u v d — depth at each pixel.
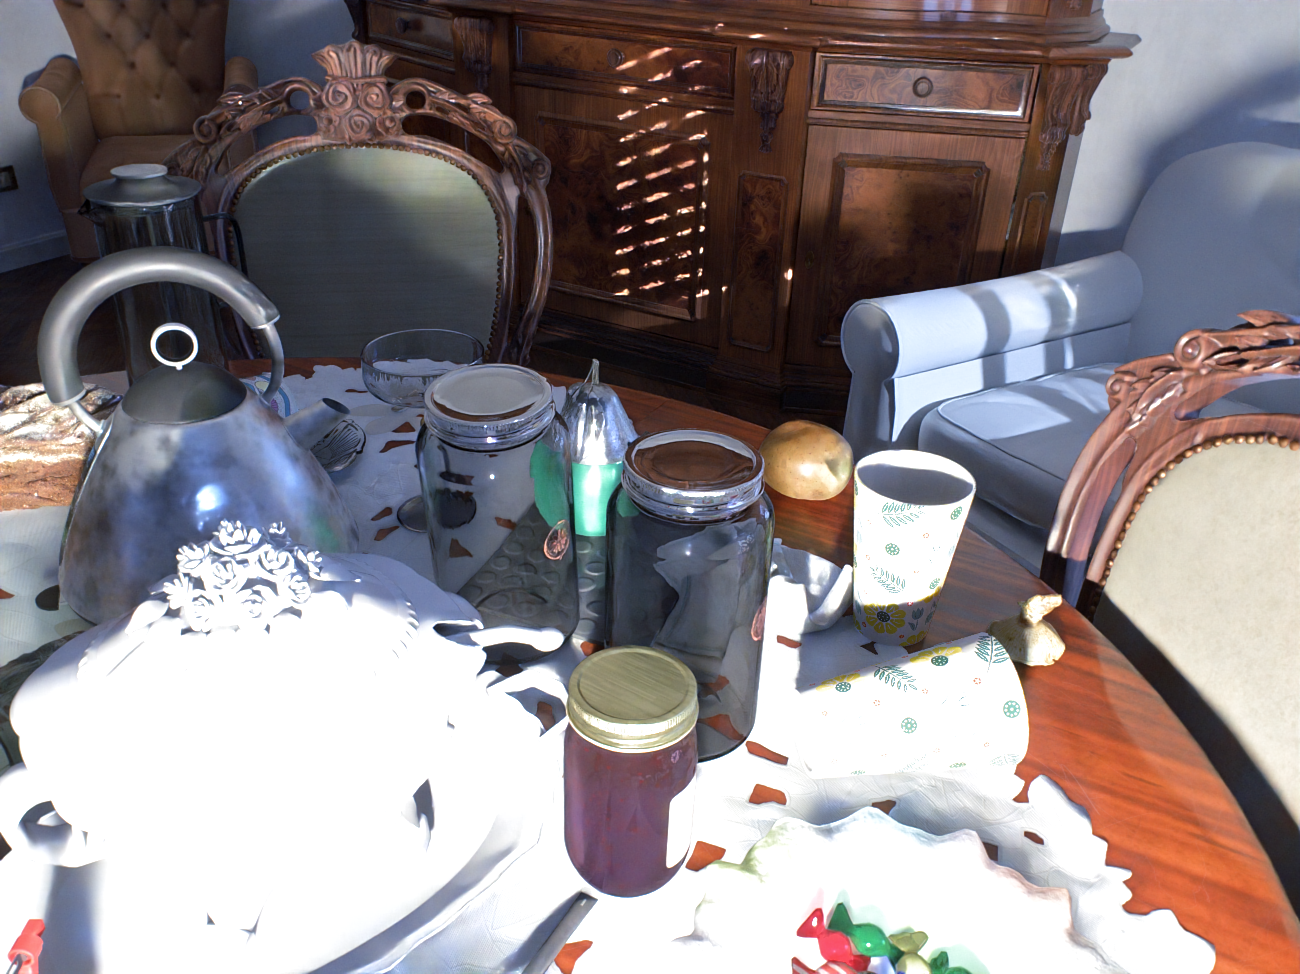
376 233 1.619
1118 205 2.928
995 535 1.981
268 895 0.643
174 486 0.799
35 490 0.998
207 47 3.799
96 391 1.006
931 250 2.809
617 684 0.615
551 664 0.843
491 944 0.625
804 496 1.046
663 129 2.906
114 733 0.534
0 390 1.007
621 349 3.245
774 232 2.850
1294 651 0.827
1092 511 1.051
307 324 1.636
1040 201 2.725
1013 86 2.594
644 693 0.609
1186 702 0.909
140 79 3.767
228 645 0.551
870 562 0.843
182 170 1.551
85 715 0.552
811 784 0.741
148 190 1.058
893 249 2.824
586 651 0.860
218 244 1.592
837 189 2.771
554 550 0.798
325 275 1.621
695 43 2.760
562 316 3.327
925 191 2.742
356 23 3.466
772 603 0.889
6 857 0.648
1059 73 2.530
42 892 0.637
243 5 4.122
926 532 0.808
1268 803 0.836
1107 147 2.884
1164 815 0.728
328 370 1.308
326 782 0.554
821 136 2.724
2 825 0.535
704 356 3.132
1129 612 0.974
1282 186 2.132
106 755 0.531
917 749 0.714
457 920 0.638
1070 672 0.855
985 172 2.685
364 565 0.654
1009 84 2.594
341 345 1.652
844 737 0.711
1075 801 0.737
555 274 3.276
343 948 0.613
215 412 0.816
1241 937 0.647
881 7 2.587
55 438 0.973
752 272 2.929
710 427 1.209
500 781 0.726
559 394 1.269
